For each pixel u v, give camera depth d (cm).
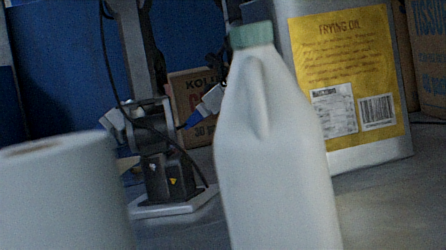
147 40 126.8
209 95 164.7
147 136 127.7
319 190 80.0
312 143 79.1
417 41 186.8
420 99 194.4
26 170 45.1
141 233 116.3
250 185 78.0
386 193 118.5
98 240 48.6
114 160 51.5
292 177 78.4
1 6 209.3
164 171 129.5
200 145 199.9
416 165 135.7
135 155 203.7
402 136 142.0
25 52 218.6
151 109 147.0
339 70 134.3
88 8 223.6
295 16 129.4
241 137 77.5
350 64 135.1
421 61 187.2
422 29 181.4
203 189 134.8
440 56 174.0
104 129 140.6
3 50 211.7
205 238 107.9
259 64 77.8
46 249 46.3
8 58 212.6
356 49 135.2
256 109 76.8
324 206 80.6
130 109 128.0
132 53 125.7
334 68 133.9
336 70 134.1
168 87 203.7
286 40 129.8
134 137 128.0
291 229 79.5
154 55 148.2
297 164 78.3
